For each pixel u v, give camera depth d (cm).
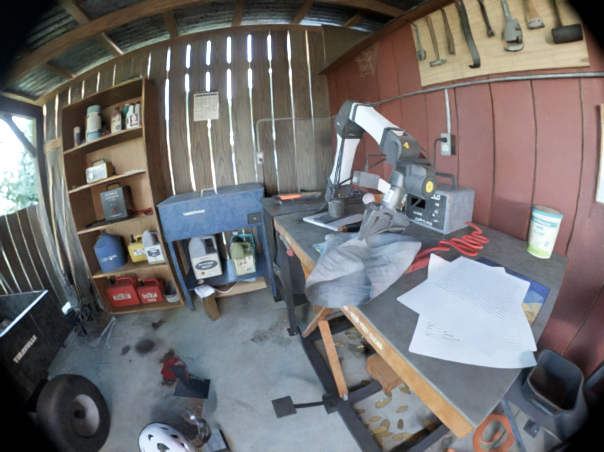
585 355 24.8
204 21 121.4
